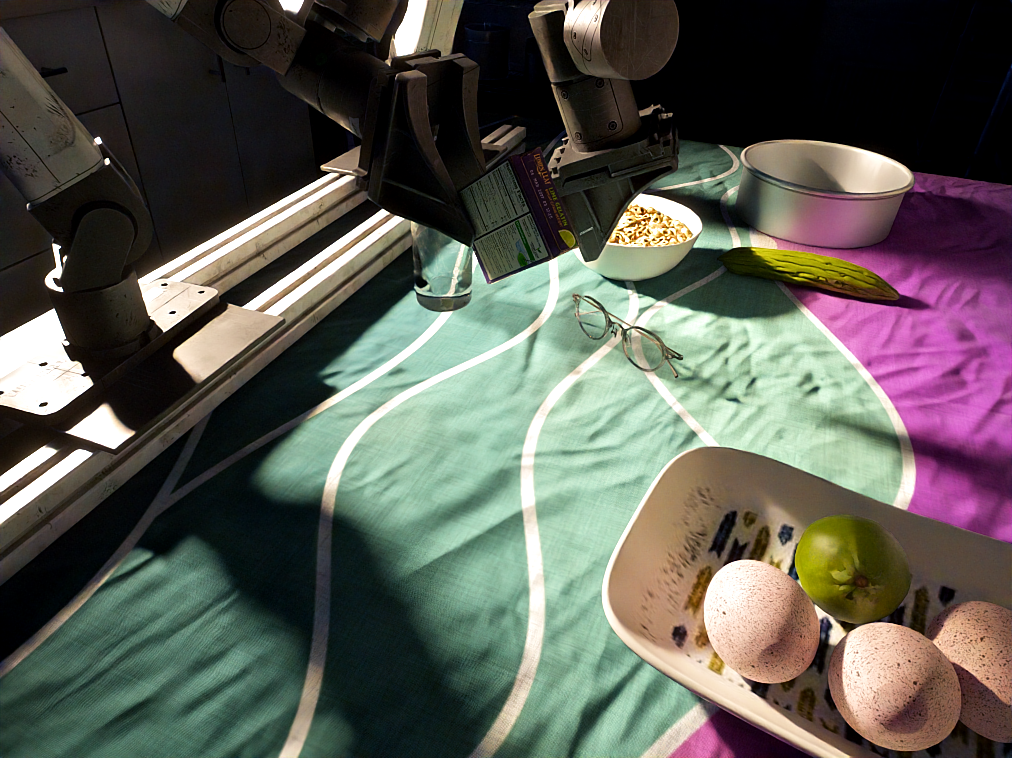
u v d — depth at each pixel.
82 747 0.369
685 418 0.609
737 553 0.474
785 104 4.019
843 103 3.686
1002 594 0.439
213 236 1.977
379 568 0.469
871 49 3.541
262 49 0.494
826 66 3.654
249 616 0.436
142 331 0.573
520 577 0.466
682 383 0.651
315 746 0.373
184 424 0.569
